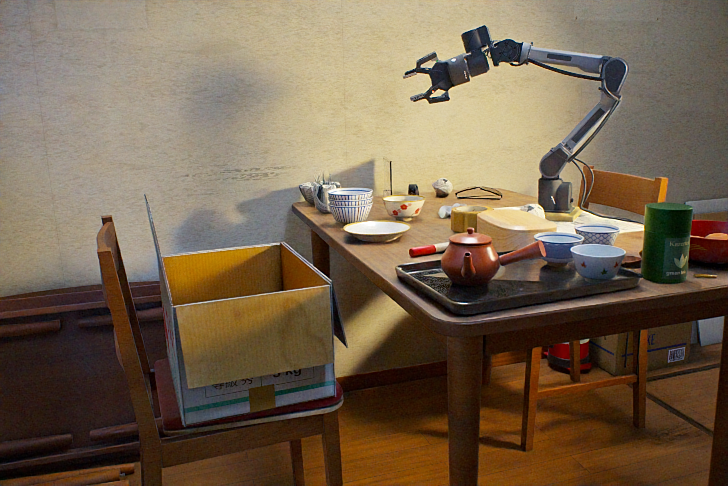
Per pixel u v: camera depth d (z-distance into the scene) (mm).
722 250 1140
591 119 1608
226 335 1166
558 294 1005
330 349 1239
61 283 1925
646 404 2137
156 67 1879
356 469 1813
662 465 1783
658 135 2485
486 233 1389
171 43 1878
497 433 1985
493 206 1888
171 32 1871
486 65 1660
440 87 1705
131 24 1834
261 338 1189
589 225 1346
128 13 1825
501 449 1894
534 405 1850
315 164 2089
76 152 1861
